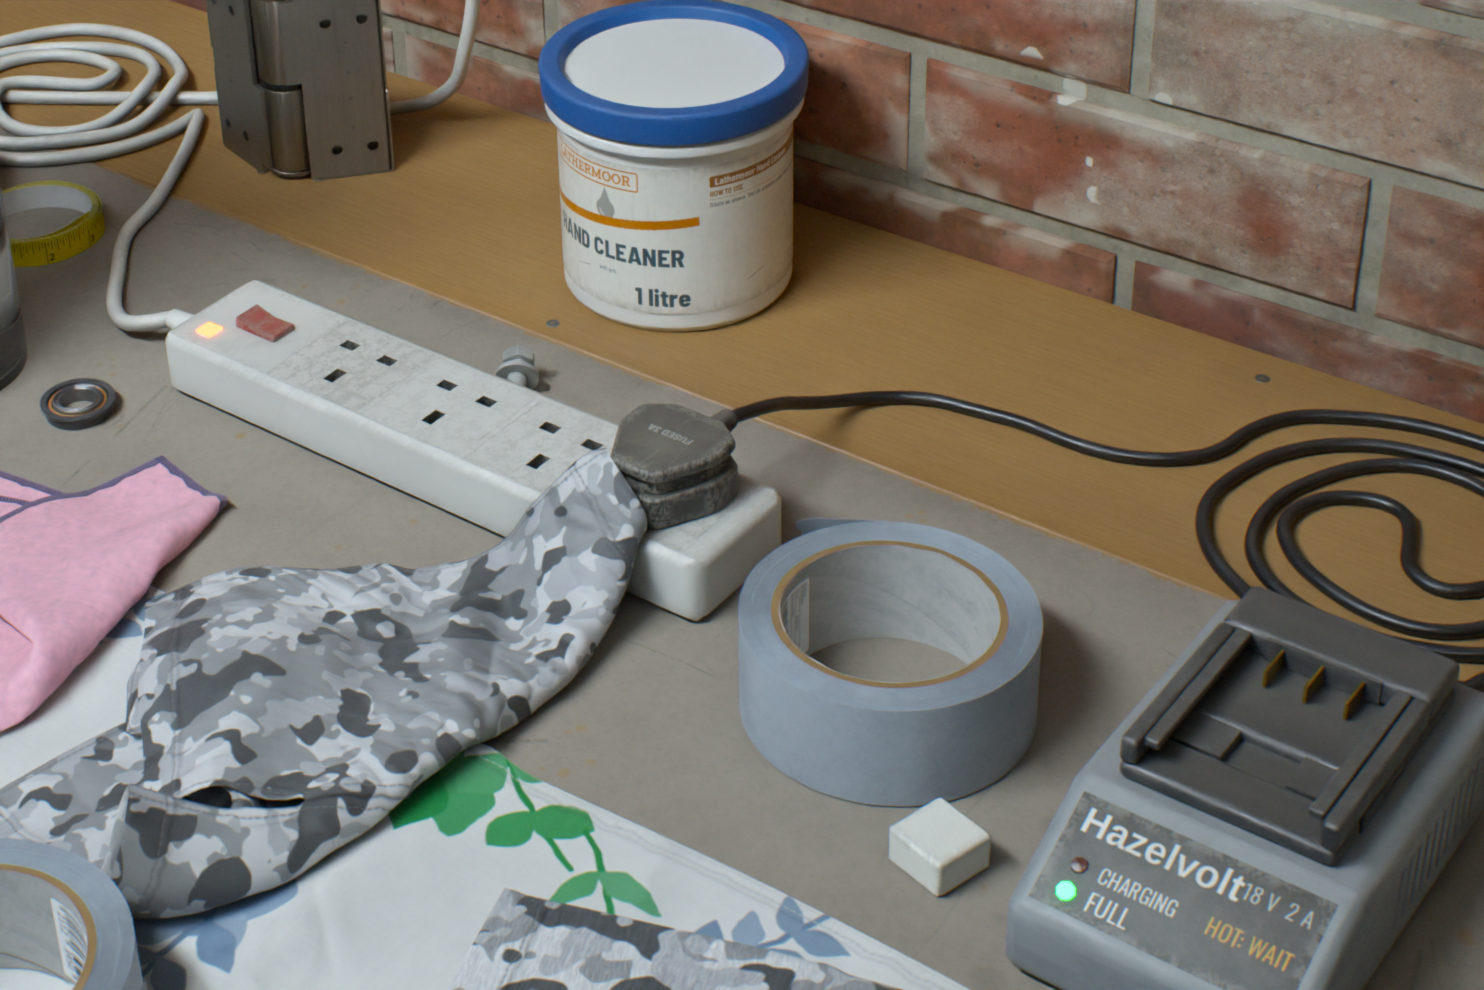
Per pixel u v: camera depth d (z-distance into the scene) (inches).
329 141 52.01
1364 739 31.89
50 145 54.23
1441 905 33.13
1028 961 32.18
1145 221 45.35
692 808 35.58
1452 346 42.56
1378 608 38.11
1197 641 34.83
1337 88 41.76
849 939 33.21
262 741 35.89
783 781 35.94
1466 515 40.32
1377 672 32.97
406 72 56.84
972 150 47.21
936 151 47.78
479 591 39.71
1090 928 31.47
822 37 48.46
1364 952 31.08
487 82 55.17
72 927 32.55
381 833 35.22
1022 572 39.72
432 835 35.29
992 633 36.81
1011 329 45.88
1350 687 33.15
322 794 34.98
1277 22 41.96
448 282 48.55
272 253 49.89
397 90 55.87
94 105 56.15
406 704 36.78
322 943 33.67
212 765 35.36
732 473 39.52
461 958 33.34
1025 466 42.20
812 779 35.63
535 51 53.68
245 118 52.66
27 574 40.33
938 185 48.28
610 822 35.39
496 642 38.40
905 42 47.35
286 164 52.27
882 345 45.69
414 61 56.45
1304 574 39.06
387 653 38.22
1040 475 41.96
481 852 35.03
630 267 45.92
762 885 34.16
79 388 45.53
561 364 45.75
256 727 36.05
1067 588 39.30
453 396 42.87
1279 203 43.39
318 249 50.01
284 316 45.47
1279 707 33.11
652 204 45.09
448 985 32.95
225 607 38.80
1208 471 41.76
